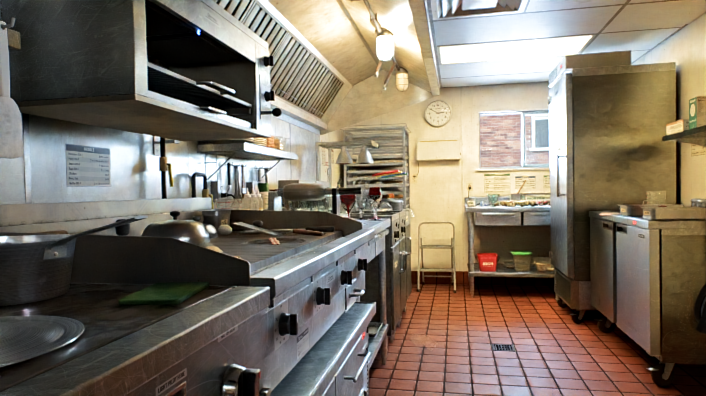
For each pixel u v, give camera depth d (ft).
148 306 2.537
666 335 8.606
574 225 12.813
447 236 18.842
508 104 18.275
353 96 15.257
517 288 17.791
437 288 18.077
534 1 10.184
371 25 10.281
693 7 10.703
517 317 13.825
